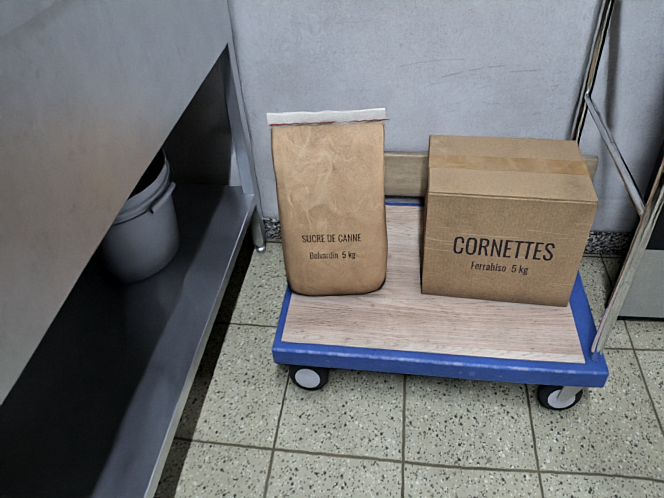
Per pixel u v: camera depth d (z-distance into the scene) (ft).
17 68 1.638
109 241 3.581
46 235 1.812
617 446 3.431
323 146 3.222
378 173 3.251
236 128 4.214
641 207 2.710
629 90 3.847
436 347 3.427
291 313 3.706
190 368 3.292
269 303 4.547
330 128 3.215
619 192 4.377
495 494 3.269
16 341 1.670
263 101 4.308
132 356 3.382
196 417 3.786
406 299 3.742
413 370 3.433
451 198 3.221
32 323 1.747
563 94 3.942
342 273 3.606
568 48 3.733
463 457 3.461
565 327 3.486
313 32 3.913
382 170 3.258
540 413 3.654
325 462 3.491
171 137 4.640
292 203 3.310
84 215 2.042
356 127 3.207
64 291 1.925
